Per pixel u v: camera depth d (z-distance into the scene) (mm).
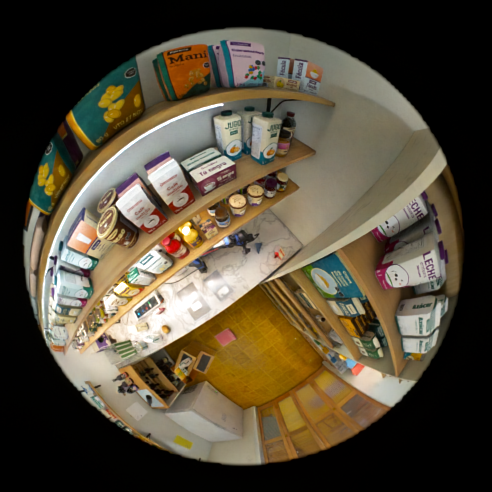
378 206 143
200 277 1110
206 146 478
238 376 1466
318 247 404
